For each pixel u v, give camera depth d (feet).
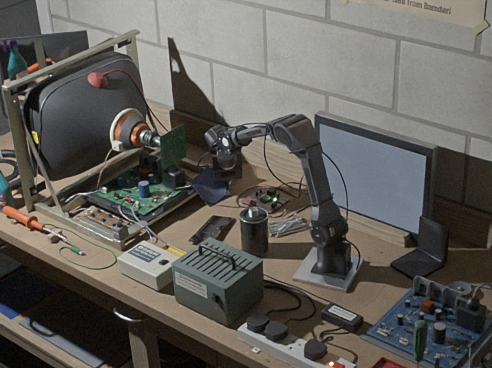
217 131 8.132
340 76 8.309
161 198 8.717
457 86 7.548
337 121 8.065
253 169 9.439
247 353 6.949
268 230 8.359
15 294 10.397
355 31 7.976
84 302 10.171
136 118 8.534
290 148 7.387
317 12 8.153
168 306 7.496
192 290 7.293
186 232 8.454
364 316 7.276
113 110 8.539
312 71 8.499
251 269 7.218
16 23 14.103
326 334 7.103
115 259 8.100
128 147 8.576
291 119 7.426
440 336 6.853
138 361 8.303
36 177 8.739
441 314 7.203
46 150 8.526
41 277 10.678
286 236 8.325
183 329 7.333
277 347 6.829
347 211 7.854
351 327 7.063
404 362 6.786
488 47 7.204
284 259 8.009
